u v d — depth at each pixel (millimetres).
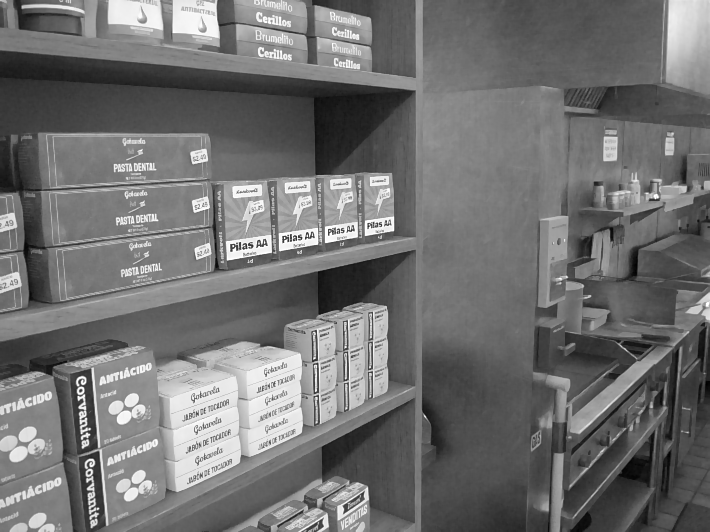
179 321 940
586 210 4170
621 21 1928
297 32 823
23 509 602
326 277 1149
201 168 730
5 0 557
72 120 791
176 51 664
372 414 983
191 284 705
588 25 1985
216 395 772
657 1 1863
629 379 2759
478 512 2267
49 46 563
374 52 1031
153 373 703
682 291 4570
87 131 807
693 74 2129
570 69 2036
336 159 1103
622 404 2965
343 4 1053
